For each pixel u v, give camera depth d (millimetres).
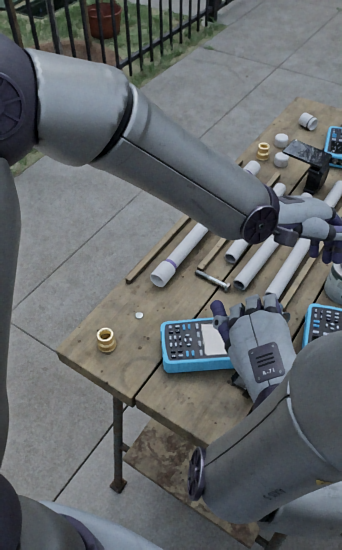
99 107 327
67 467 1415
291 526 384
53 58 317
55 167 2408
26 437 1478
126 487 1374
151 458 1161
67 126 318
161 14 3015
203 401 741
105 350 798
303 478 275
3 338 354
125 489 1371
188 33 3400
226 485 351
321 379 229
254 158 1162
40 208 2199
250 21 3619
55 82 308
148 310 860
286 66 3111
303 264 928
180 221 998
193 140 406
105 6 3527
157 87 2943
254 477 314
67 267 1951
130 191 2270
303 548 1261
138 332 828
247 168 1071
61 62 319
